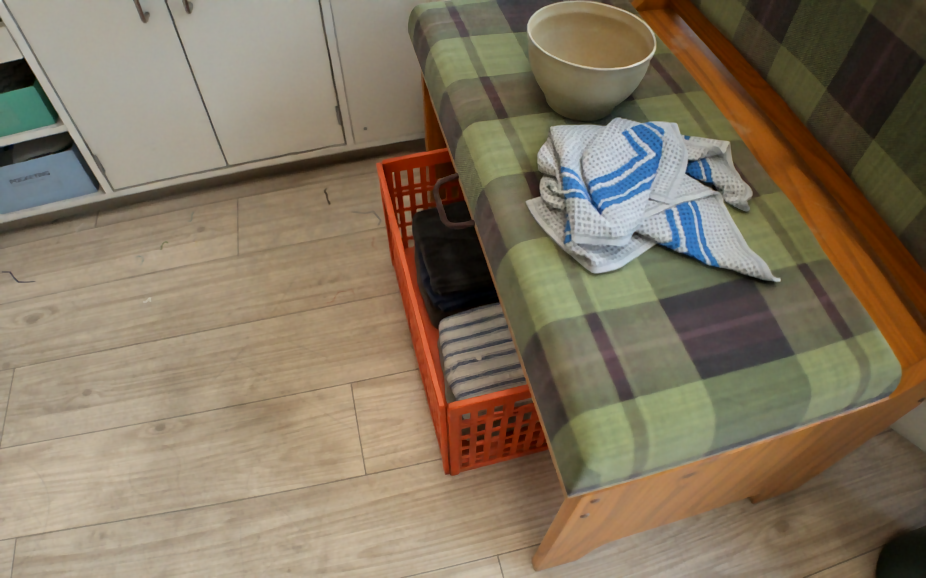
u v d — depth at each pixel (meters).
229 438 1.068
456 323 1.033
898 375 0.568
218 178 1.441
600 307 0.605
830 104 0.707
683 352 0.567
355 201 1.412
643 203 0.644
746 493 0.845
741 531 0.945
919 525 0.929
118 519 0.974
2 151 1.344
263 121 1.290
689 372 0.553
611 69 0.669
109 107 1.160
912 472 0.986
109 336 1.200
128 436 1.068
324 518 0.981
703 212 0.661
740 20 0.847
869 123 0.653
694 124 0.769
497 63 0.863
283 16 1.107
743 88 0.926
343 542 0.957
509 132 0.761
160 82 1.149
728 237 0.649
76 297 1.262
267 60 1.174
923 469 0.988
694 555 0.927
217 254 1.326
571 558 0.896
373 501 0.999
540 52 0.696
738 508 0.969
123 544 0.949
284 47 1.161
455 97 0.819
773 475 0.785
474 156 0.750
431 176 1.129
